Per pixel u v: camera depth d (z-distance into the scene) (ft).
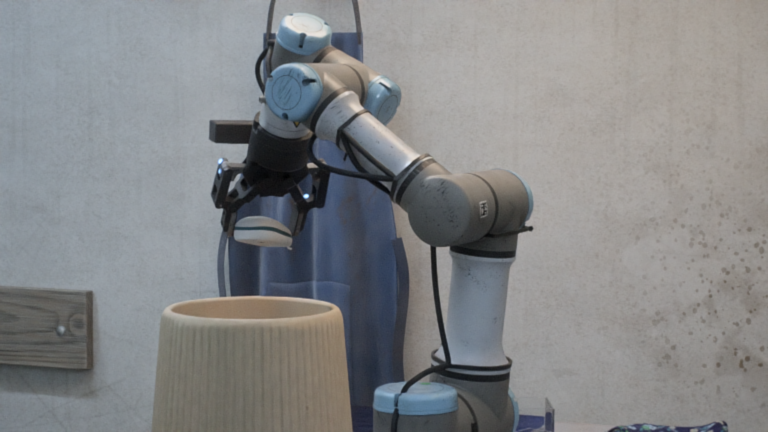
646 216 9.063
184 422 6.867
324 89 6.189
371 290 9.480
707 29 8.877
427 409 5.947
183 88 9.930
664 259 9.049
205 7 9.841
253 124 6.869
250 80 9.781
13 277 10.422
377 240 9.432
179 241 10.017
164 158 10.008
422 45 9.413
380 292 9.459
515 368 9.378
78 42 10.141
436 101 9.411
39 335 10.297
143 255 10.106
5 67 10.324
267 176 6.945
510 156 9.292
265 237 7.007
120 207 10.133
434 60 9.396
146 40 9.987
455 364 6.259
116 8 10.037
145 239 10.093
